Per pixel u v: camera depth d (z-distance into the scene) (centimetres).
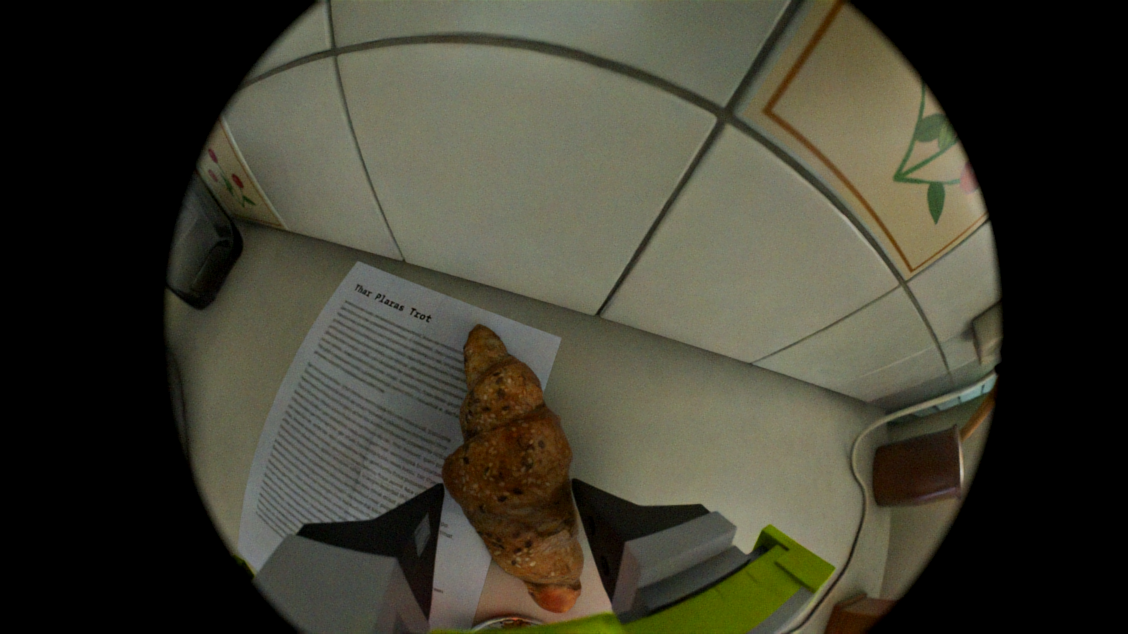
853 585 11.5
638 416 16.1
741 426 17.8
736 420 17.9
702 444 16.3
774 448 17.6
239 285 10.6
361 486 9.7
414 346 14.2
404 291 15.5
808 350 16.3
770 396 19.9
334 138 7.1
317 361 11.6
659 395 17.2
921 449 13.8
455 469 8.9
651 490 14.1
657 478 14.5
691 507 7.6
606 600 10.2
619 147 7.6
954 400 19.8
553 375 15.9
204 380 6.6
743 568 5.0
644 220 10.2
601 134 7.3
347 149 7.8
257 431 8.0
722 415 17.8
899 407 27.0
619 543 6.2
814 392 22.1
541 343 16.6
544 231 11.8
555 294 16.5
